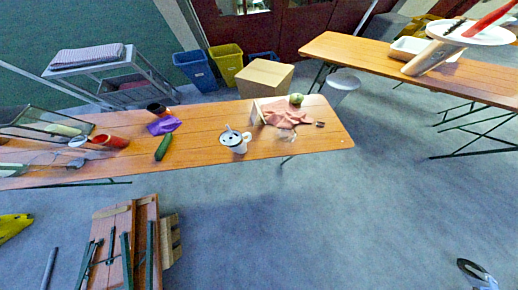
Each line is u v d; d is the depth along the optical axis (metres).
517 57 2.145
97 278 0.739
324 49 1.024
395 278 0.867
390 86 1.851
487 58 2.151
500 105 0.696
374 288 0.845
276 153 0.572
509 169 1.216
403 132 1.451
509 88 0.749
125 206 0.909
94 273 0.750
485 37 0.607
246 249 0.962
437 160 1.277
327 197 1.129
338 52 0.996
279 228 1.023
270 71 1.285
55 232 1.045
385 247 0.949
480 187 1.142
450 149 1.333
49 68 1.020
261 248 0.963
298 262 0.919
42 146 0.620
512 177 1.178
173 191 1.185
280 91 1.382
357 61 0.927
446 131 1.445
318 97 0.748
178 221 1.059
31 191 1.215
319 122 0.650
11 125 0.445
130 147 0.606
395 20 1.619
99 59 1.060
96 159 0.579
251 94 1.435
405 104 1.667
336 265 0.906
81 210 1.123
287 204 1.109
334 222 1.035
